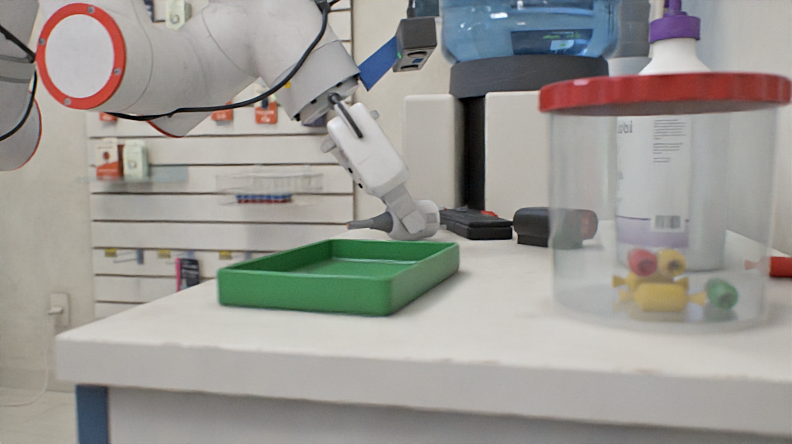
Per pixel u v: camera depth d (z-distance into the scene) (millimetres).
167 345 299
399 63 650
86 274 2577
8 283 2658
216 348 293
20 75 770
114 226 2512
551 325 322
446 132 940
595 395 259
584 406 260
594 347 285
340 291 345
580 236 587
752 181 698
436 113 941
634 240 476
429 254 482
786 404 244
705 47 927
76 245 2576
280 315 348
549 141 910
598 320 331
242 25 600
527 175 920
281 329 319
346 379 281
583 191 906
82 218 2560
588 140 899
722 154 462
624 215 484
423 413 285
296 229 2354
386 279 339
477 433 281
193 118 653
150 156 2455
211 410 308
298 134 2336
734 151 770
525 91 917
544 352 278
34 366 2664
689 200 455
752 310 350
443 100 937
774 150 629
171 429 313
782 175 606
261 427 303
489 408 269
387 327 321
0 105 763
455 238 673
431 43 583
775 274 439
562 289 410
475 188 1038
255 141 2360
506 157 925
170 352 298
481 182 1023
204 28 610
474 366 269
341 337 304
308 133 2328
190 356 296
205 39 609
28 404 2500
